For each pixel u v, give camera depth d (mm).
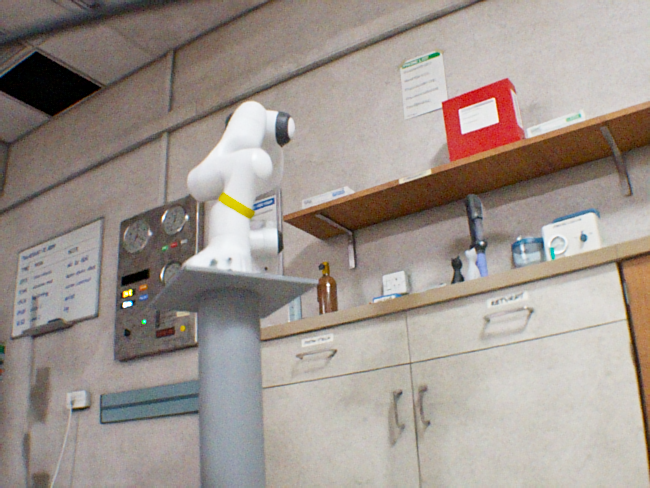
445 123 2665
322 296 2734
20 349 4097
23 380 3994
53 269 4103
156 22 3816
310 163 3228
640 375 1669
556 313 1822
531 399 1789
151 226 3641
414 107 2998
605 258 1771
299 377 2207
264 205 3298
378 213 2822
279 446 2170
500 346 1895
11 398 4020
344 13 3401
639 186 2368
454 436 1874
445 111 2681
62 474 3567
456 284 1986
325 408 2122
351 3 3396
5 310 4316
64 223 4193
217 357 1638
